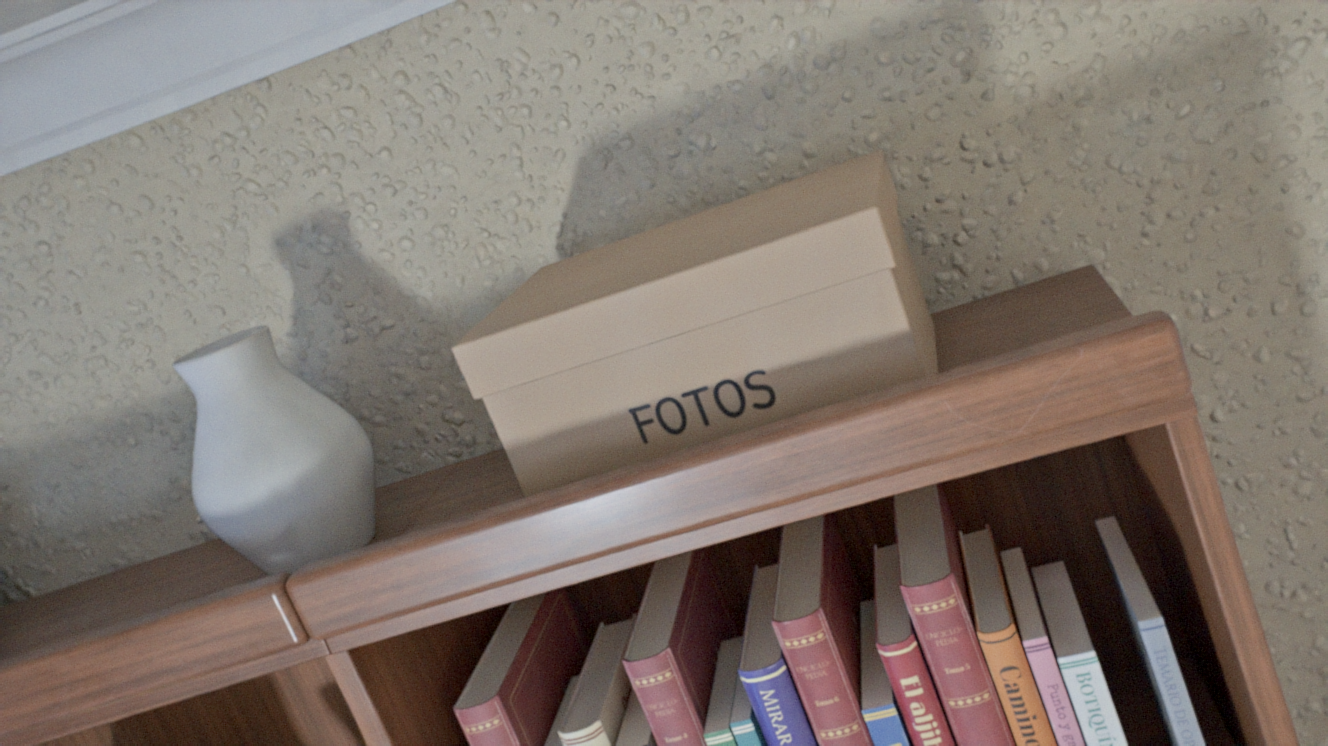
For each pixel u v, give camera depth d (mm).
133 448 1167
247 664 855
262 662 853
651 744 875
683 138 999
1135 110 945
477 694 901
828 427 721
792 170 995
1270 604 1059
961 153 972
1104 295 899
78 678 854
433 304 1078
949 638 812
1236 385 1003
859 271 751
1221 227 965
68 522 1203
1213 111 939
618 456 827
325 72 1024
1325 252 961
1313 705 1083
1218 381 1004
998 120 961
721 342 786
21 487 1196
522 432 833
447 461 1127
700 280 771
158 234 1092
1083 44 935
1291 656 1071
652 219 1025
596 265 920
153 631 835
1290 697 1084
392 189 1048
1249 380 1000
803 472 732
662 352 796
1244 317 984
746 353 786
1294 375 994
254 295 1099
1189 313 989
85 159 1079
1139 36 929
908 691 828
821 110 976
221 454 921
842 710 839
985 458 732
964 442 712
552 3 979
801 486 735
